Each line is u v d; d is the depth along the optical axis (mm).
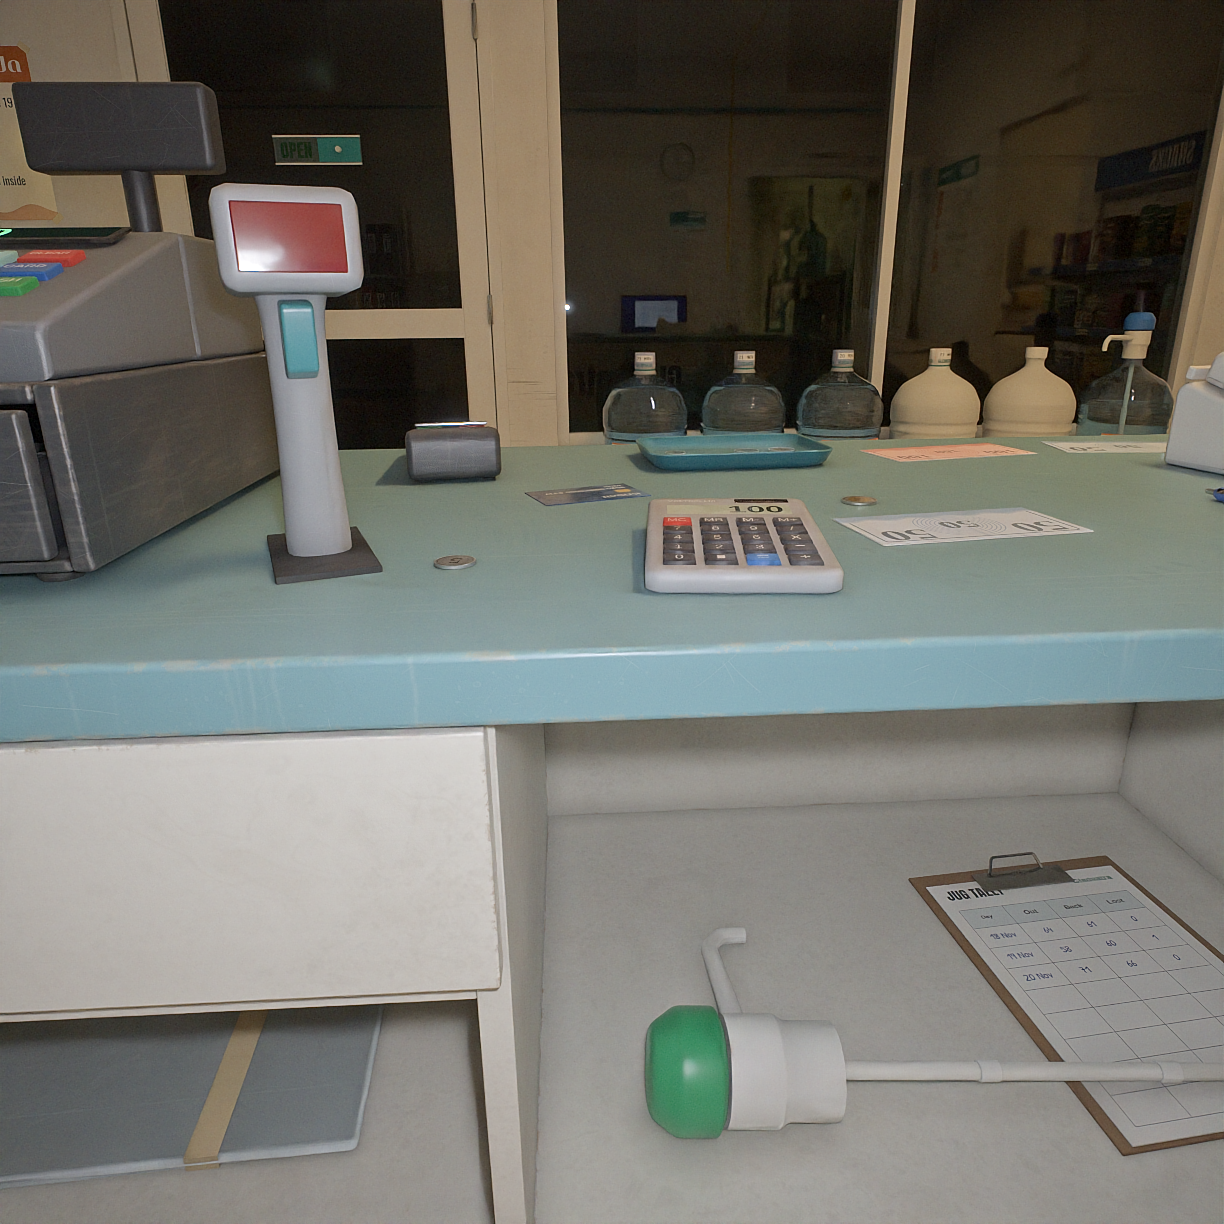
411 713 371
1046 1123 636
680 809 1042
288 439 472
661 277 2858
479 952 416
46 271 494
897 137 2728
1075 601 420
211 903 399
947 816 1022
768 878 915
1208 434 731
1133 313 2705
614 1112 649
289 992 418
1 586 463
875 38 2667
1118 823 1004
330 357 2835
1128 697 389
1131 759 1040
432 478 726
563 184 2751
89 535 453
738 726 1010
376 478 755
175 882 394
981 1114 644
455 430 721
